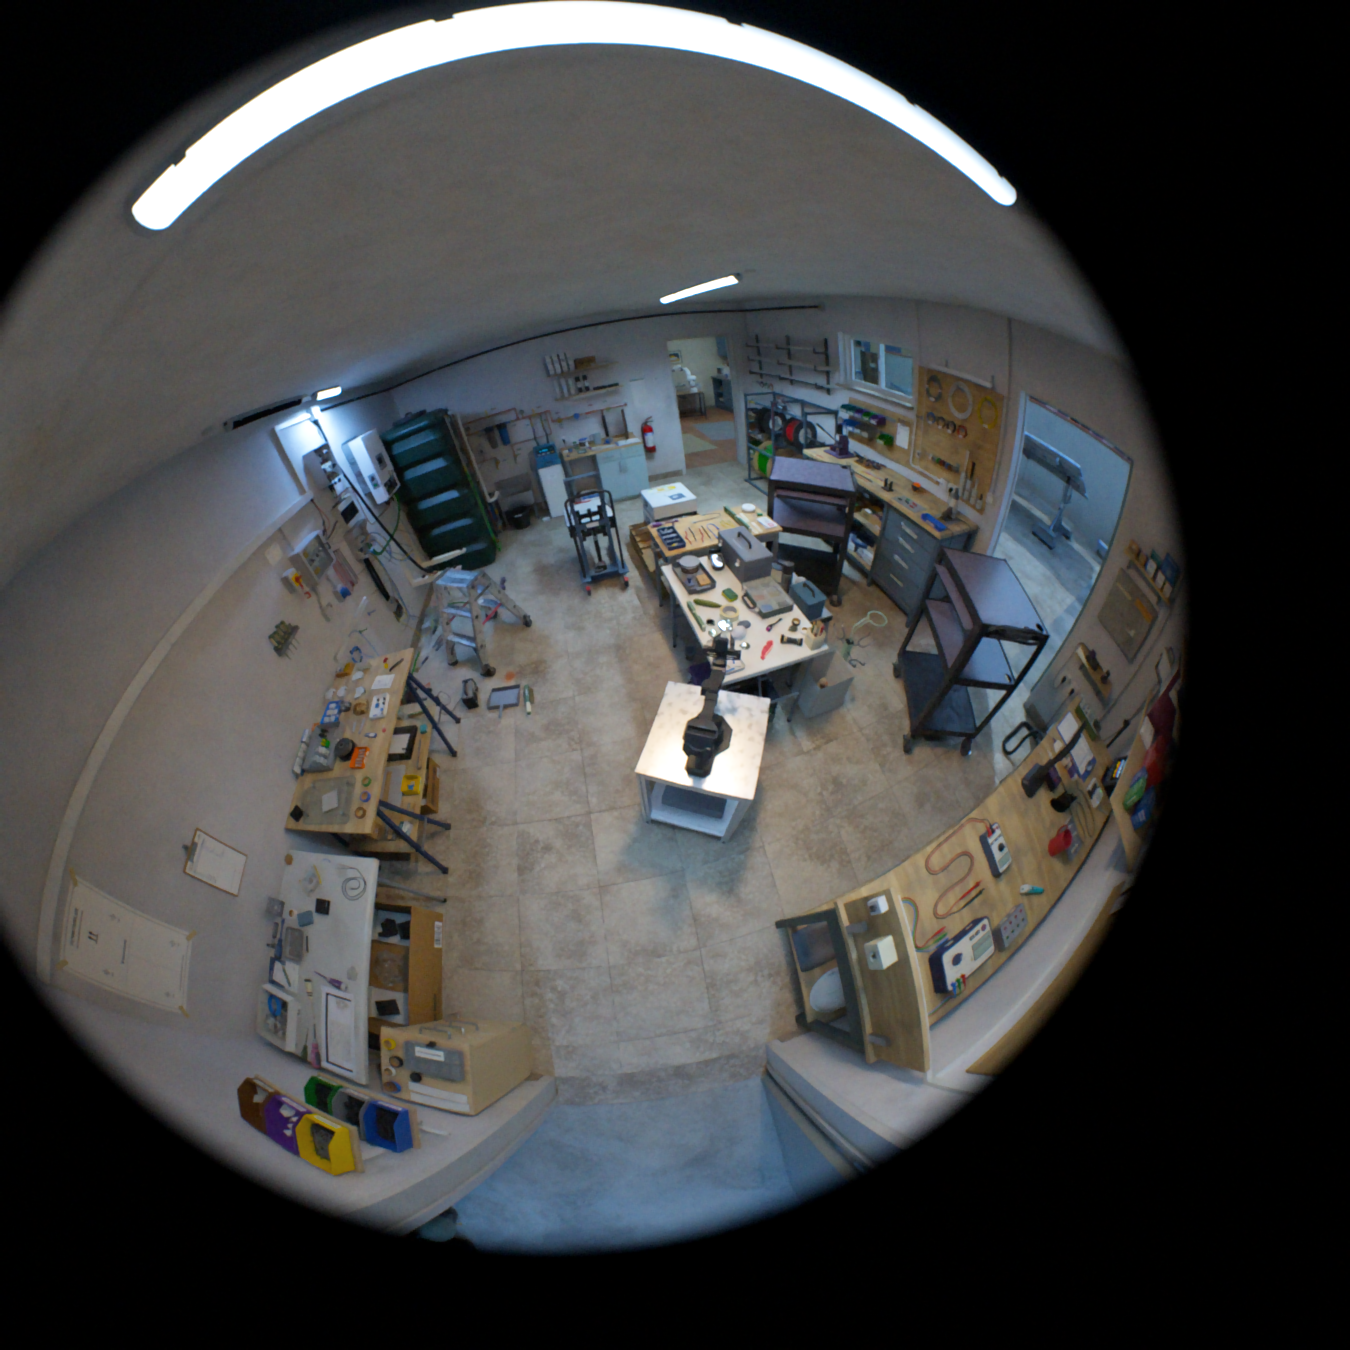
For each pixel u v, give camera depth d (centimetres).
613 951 132.3
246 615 159.6
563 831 191.1
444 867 183.0
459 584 276.4
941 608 141.0
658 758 138.6
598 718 245.0
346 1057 54.1
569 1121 55.9
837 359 237.6
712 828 156.4
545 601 359.3
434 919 153.6
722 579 208.1
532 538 468.0
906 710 167.5
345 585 259.5
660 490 347.8
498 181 35.3
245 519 165.6
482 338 326.5
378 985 127.3
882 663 199.4
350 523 270.1
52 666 43.6
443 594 298.3
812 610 185.2
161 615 103.7
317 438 244.9
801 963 85.1
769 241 77.1
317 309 68.9
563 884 166.8
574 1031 101.1
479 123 16.1
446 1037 73.9
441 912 164.2
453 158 24.1
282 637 185.1
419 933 135.5
